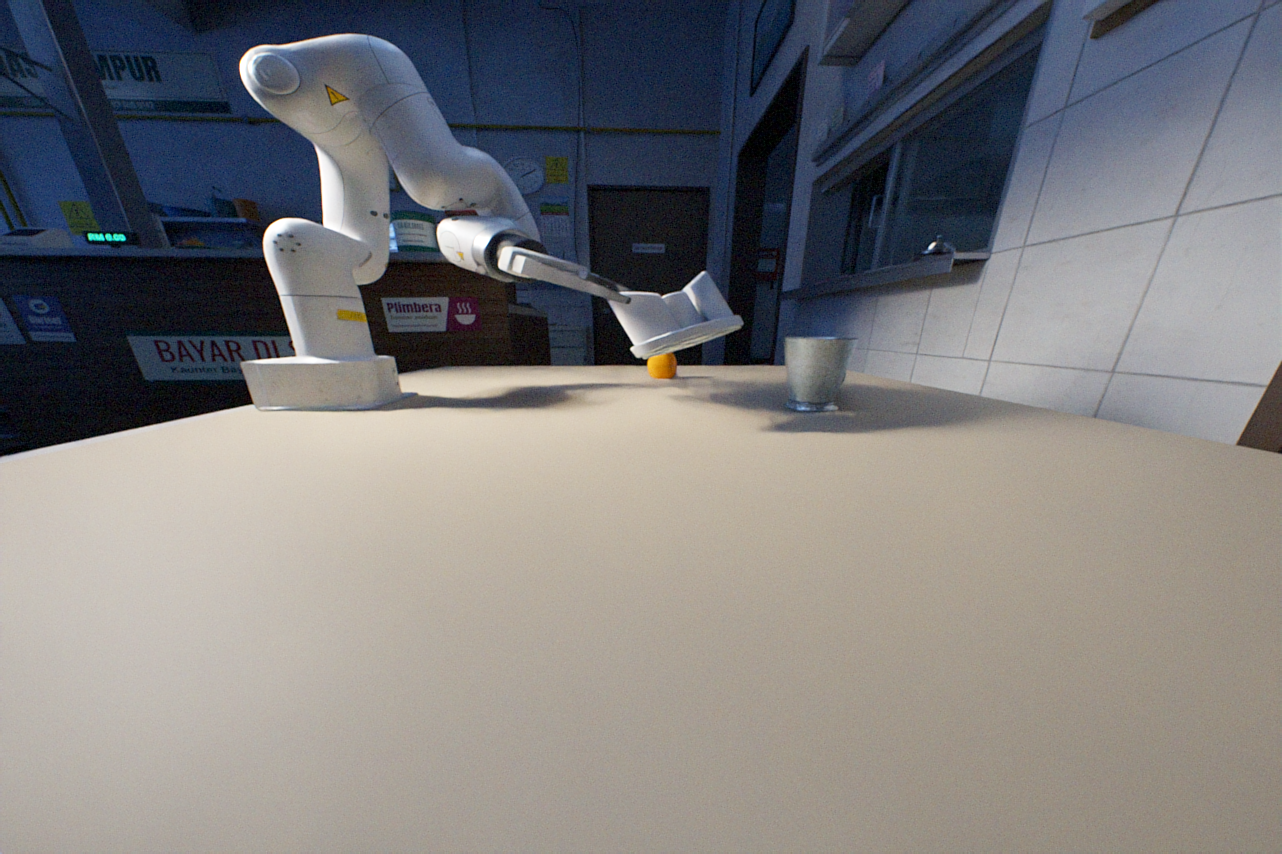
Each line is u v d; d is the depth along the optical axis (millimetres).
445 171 456
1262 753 99
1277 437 425
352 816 86
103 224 1516
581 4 2595
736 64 2411
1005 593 159
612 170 2939
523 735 103
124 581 164
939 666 124
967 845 81
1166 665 125
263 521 215
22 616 145
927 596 157
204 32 2567
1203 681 119
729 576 169
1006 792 91
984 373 786
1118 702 112
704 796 90
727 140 2689
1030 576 169
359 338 520
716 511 229
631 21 2654
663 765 96
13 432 2557
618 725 106
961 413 493
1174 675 121
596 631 138
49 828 84
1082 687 117
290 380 484
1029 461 316
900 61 1009
